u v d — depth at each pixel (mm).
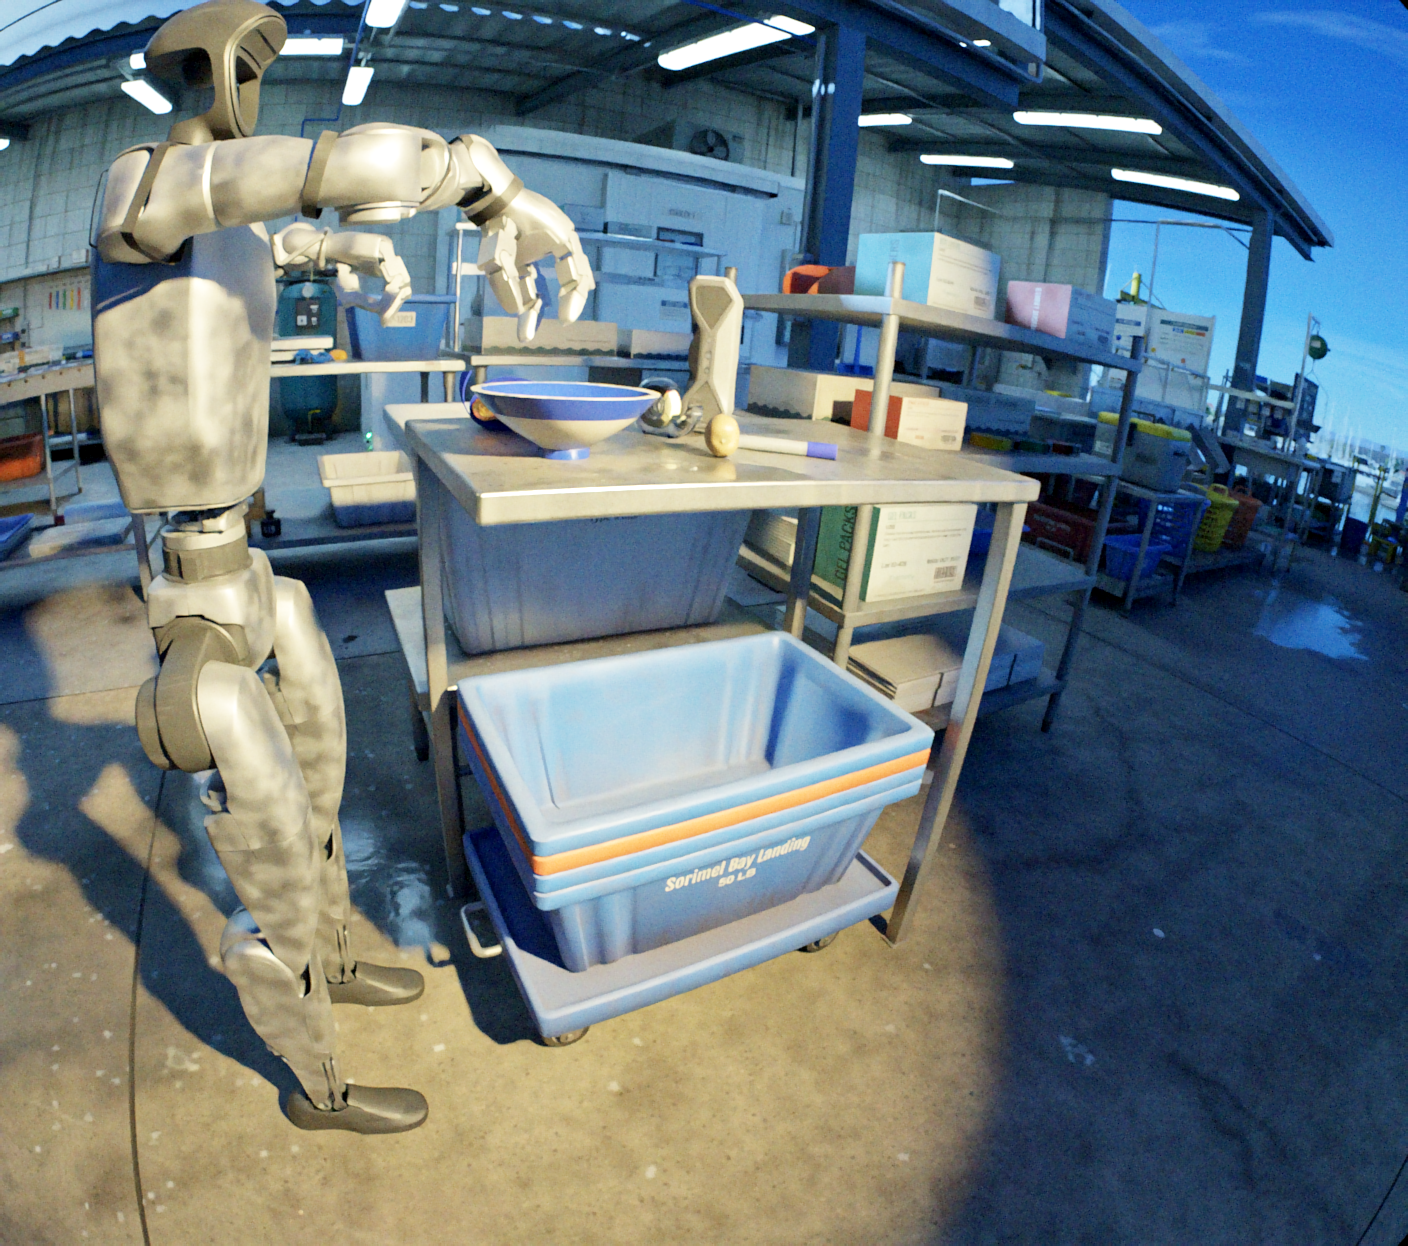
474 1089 901
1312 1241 514
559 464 699
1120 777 1819
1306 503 4350
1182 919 1289
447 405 1391
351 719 1791
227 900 1148
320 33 2865
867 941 1253
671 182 4635
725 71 5322
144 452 493
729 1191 792
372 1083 876
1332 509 6178
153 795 1373
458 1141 817
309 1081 750
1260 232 4255
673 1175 811
